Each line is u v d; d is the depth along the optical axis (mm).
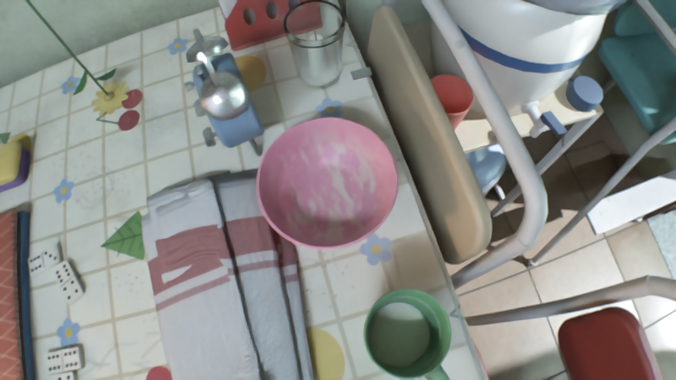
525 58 451
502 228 1169
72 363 347
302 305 361
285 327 348
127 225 411
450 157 365
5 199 431
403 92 437
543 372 1000
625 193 869
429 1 359
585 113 612
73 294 375
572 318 378
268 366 333
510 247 322
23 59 503
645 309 1042
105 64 507
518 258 1131
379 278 380
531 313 470
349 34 501
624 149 1183
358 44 732
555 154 771
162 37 519
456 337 355
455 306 366
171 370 346
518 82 496
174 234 389
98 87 491
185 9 540
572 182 1218
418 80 397
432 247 390
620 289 318
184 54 503
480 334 1054
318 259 390
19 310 363
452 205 381
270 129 449
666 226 1140
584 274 1099
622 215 847
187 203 395
